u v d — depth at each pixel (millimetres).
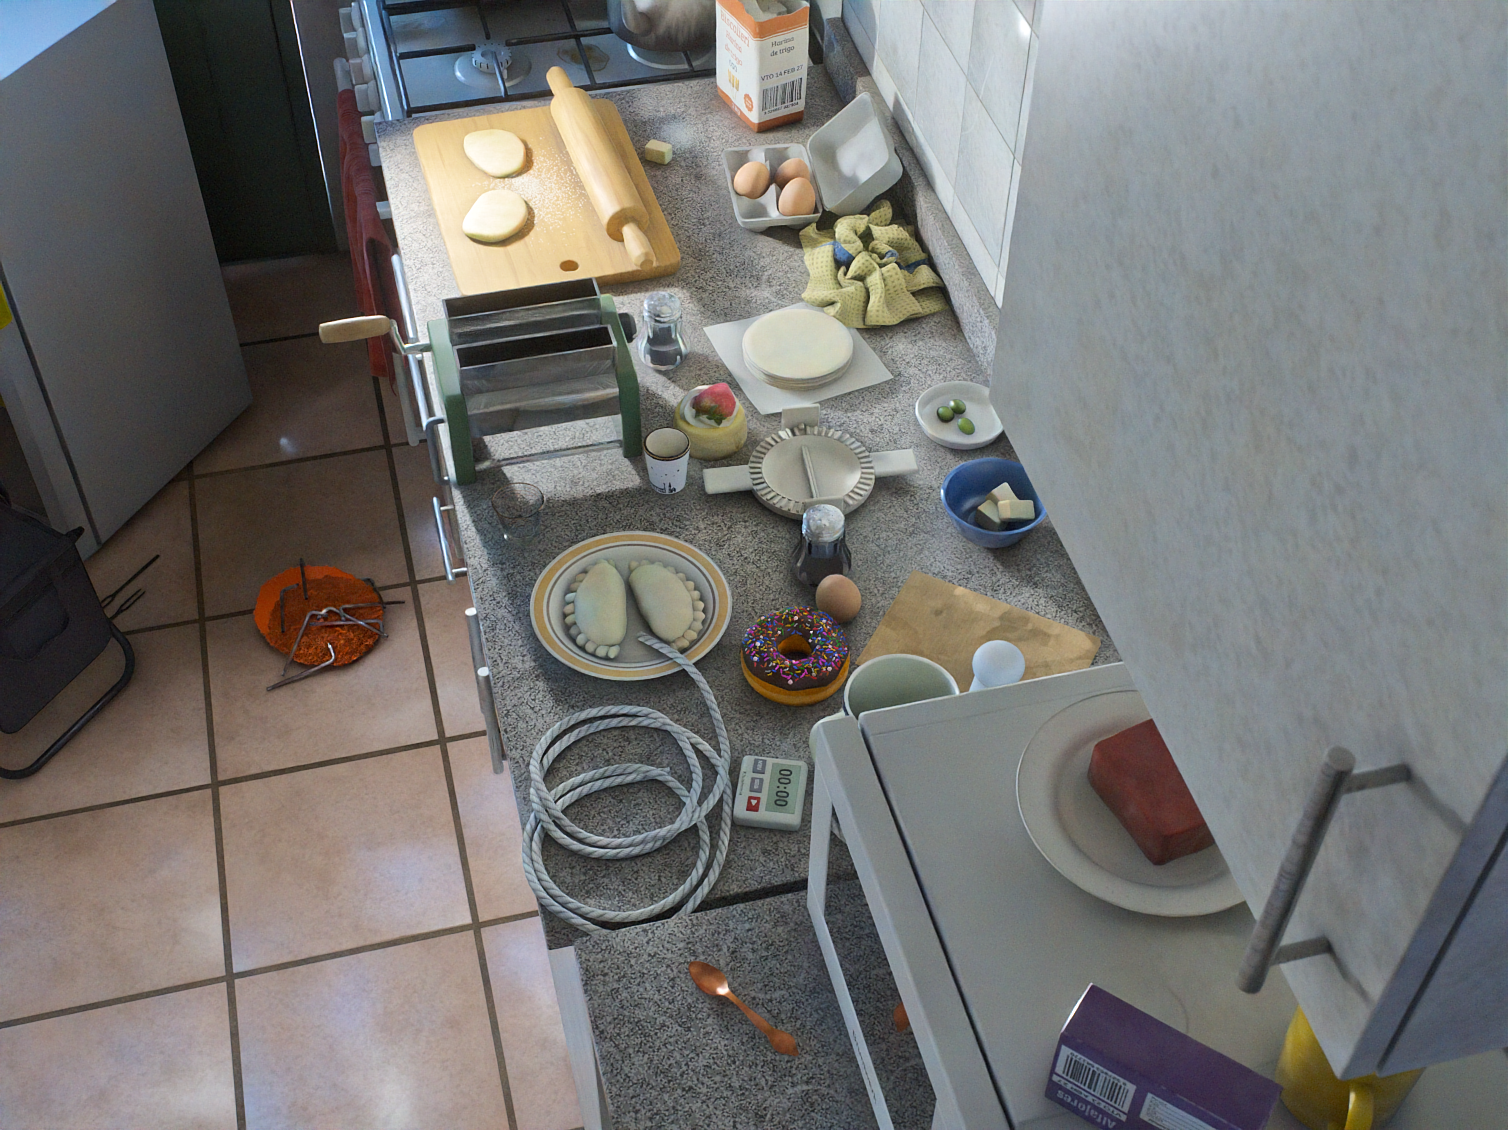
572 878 1622
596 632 1775
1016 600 1852
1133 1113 1124
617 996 1522
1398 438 680
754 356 2070
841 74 2433
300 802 2760
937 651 1804
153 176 2883
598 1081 1805
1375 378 688
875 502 1944
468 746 2835
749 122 2394
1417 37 623
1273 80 723
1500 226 597
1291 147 718
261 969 2570
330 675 2926
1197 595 880
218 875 2673
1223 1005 1223
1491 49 585
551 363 1879
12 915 2621
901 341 2121
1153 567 926
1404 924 741
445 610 3023
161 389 3086
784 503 1910
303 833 2723
